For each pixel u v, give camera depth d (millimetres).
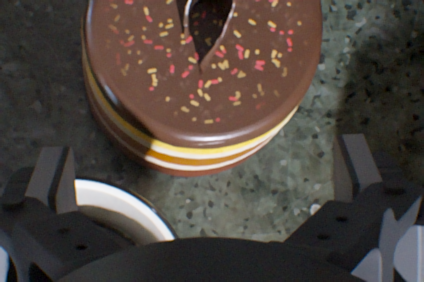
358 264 216
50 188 263
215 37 423
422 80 508
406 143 502
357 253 215
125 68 418
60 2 498
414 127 504
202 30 423
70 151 289
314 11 429
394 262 249
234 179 492
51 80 492
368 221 222
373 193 249
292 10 428
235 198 491
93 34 419
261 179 493
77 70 494
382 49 509
